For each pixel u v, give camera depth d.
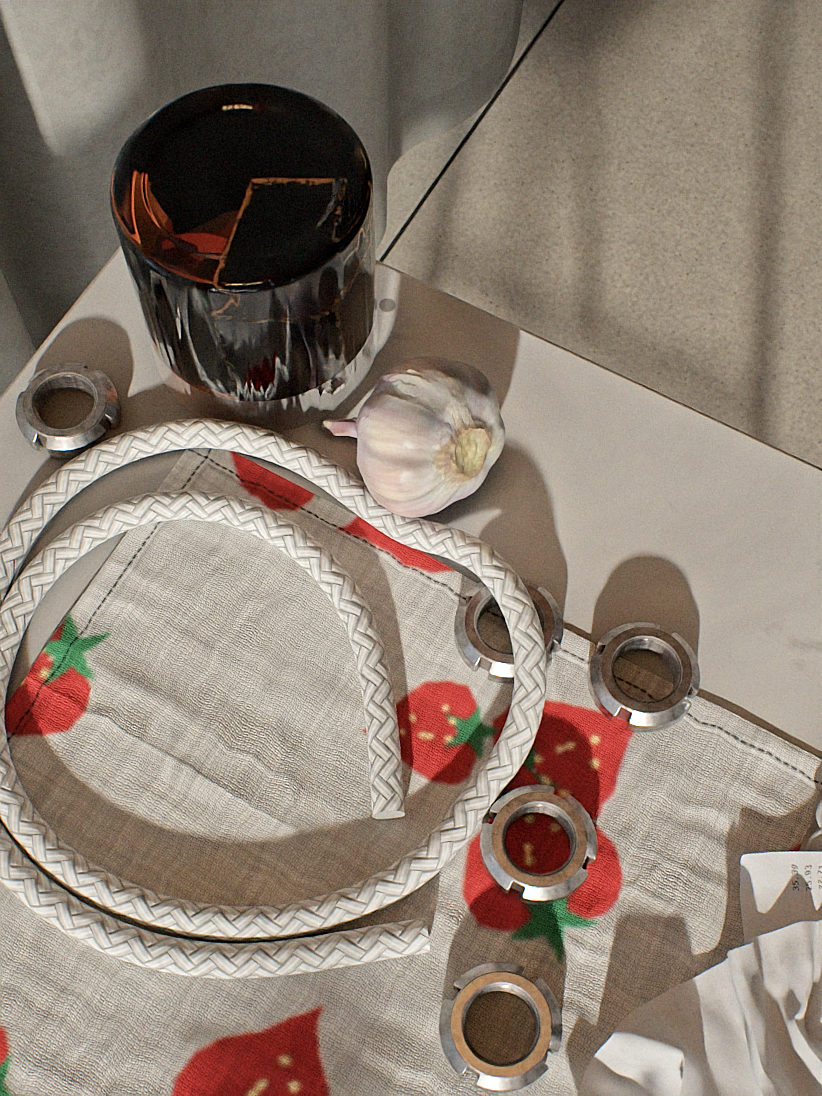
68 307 0.963
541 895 0.434
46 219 0.878
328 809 0.454
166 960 0.424
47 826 0.444
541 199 1.479
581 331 1.411
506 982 0.421
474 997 0.420
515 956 0.435
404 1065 0.422
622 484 0.506
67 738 0.463
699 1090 0.410
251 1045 0.424
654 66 1.557
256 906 0.434
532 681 0.452
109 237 0.901
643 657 0.478
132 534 0.495
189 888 0.443
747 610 0.486
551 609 0.471
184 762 0.460
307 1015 0.428
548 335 1.409
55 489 0.492
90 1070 0.420
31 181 0.845
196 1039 0.424
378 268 0.544
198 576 0.488
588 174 1.494
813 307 1.425
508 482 0.506
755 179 1.492
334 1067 0.421
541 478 0.506
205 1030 0.426
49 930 0.438
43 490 0.491
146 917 0.430
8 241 0.896
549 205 1.476
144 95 0.844
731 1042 0.423
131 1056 0.422
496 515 0.500
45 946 0.435
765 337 1.410
